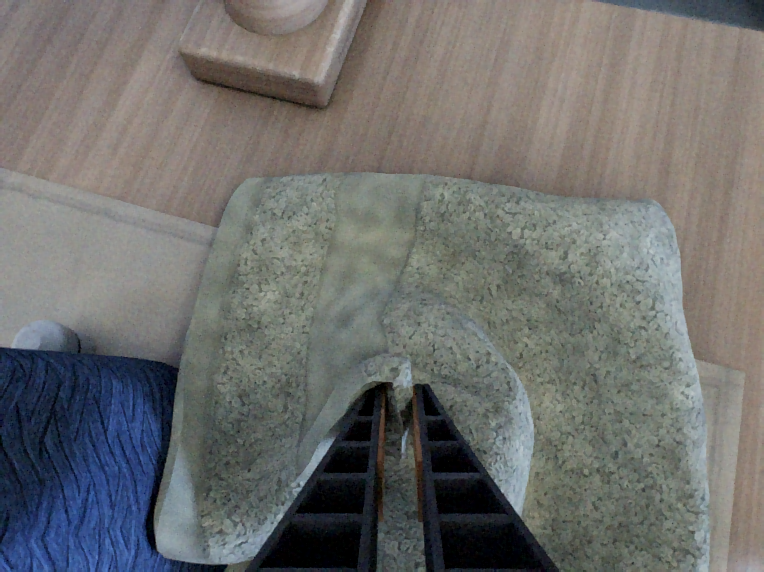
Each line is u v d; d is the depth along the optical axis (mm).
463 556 97
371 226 218
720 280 222
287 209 221
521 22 266
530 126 248
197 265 233
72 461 116
